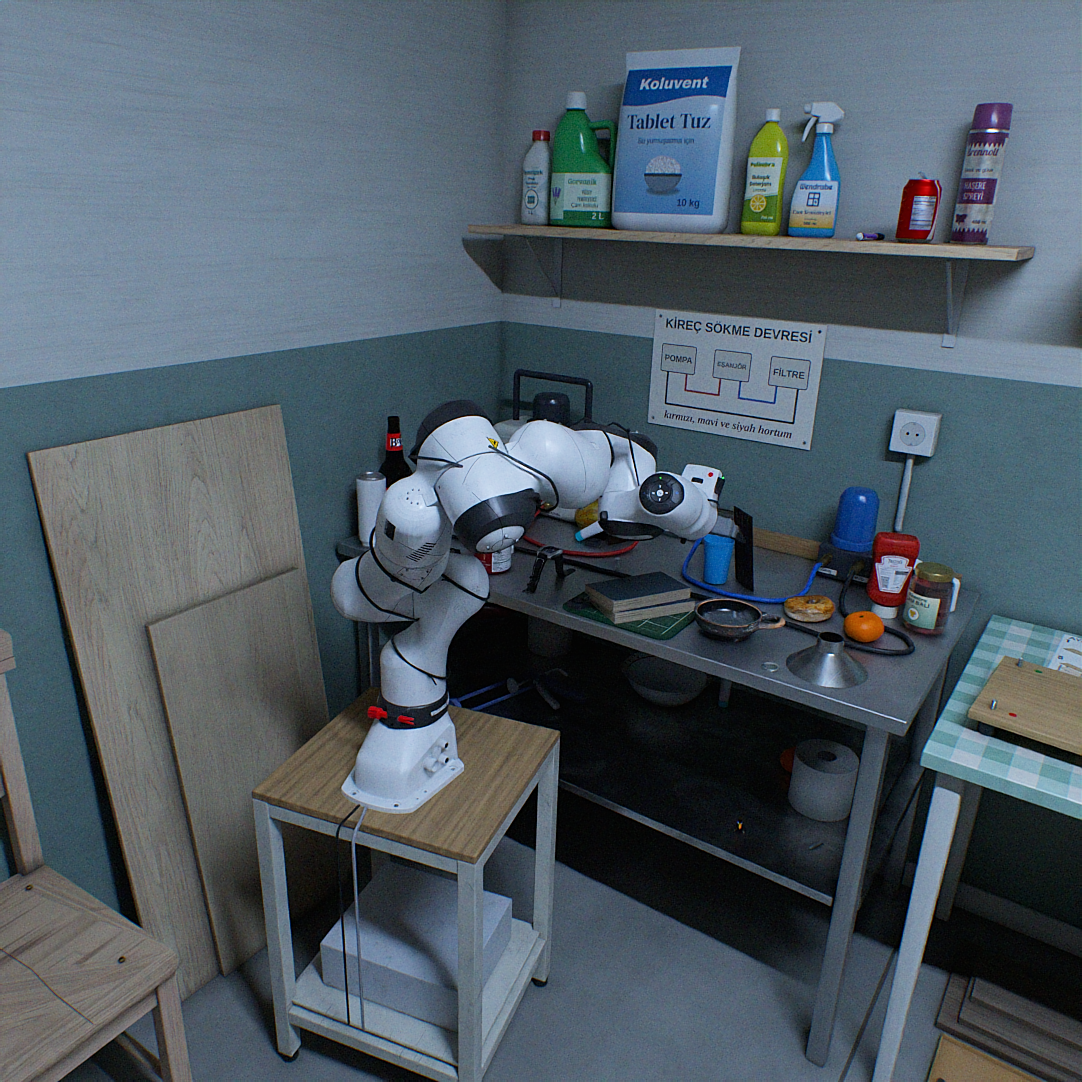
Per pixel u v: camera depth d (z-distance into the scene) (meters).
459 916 1.401
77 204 1.440
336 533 2.092
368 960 1.619
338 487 2.063
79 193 1.439
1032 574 1.842
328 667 2.172
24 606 1.517
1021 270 1.704
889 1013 1.601
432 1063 1.556
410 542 1.210
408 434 2.221
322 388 1.956
